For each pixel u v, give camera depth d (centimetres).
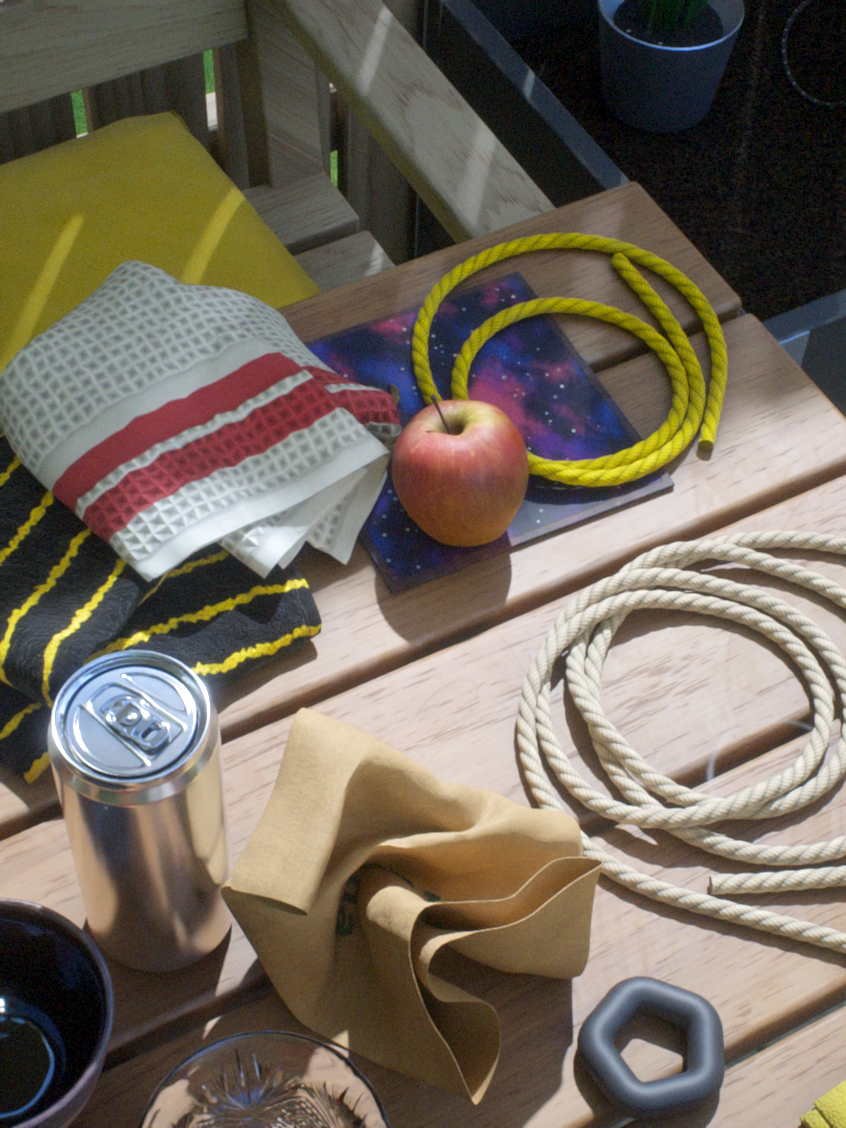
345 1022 73.7
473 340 94.2
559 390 93.4
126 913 70.2
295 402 85.2
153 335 85.3
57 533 83.4
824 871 77.4
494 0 152.1
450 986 69.4
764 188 145.6
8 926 69.5
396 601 85.9
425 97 119.7
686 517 89.3
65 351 83.9
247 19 134.8
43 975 70.9
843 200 145.3
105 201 123.9
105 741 64.5
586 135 140.5
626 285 98.3
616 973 75.4
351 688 84.5
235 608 82.8
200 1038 73.2
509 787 80.3
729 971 75.6
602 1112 72.1
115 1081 72.1
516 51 155.6
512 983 75.0
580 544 88.2
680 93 145.4
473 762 80.9
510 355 94.7
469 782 80.3
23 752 79.1
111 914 70.7
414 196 170.7
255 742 81.2
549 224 100.8
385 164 165.9
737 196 144.8
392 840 72.1
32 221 122.2
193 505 81.7
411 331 95.5
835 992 75.6
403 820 73.3
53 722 64.5
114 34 130.3
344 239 141.1
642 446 90.4
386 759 71.1
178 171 128.1
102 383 83.2
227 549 82.6
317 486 84.8
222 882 71.8
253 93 139.6
